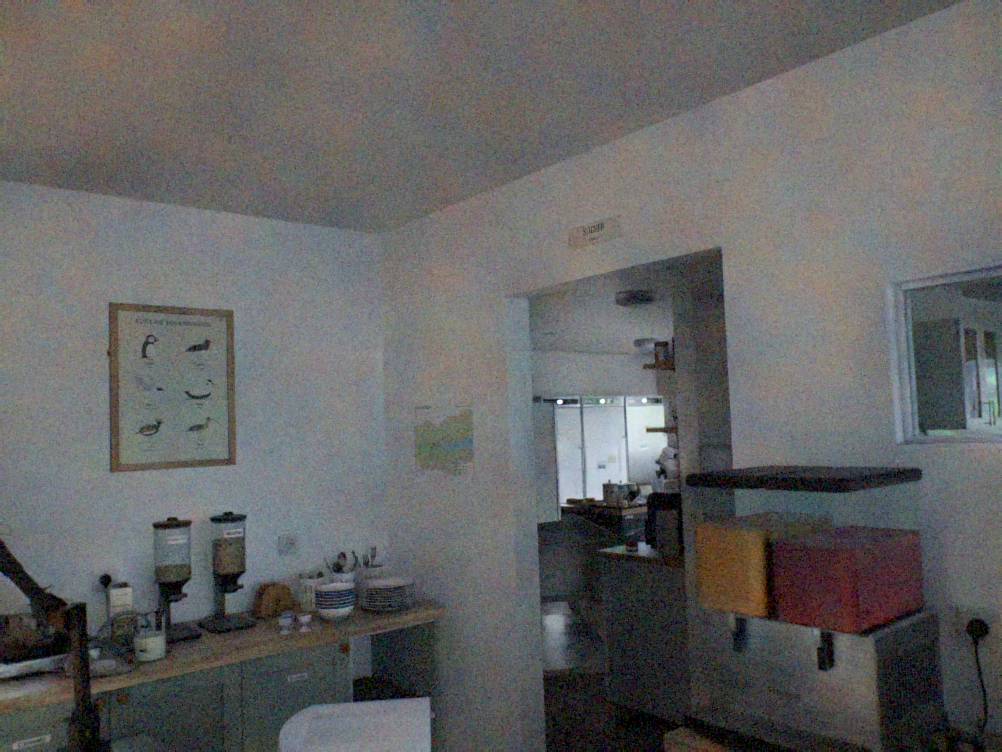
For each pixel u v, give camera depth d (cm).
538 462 308.6
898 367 191.5
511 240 297.3
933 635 173.4
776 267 213.1
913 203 186.0
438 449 332.1
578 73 207.7
